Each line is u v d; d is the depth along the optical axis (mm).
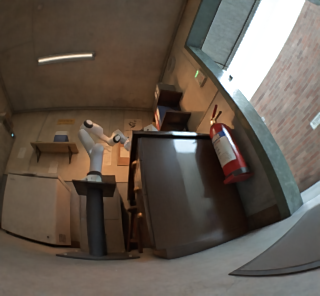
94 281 219
